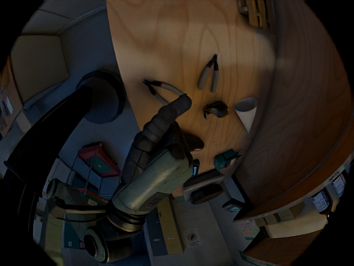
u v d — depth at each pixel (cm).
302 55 14.5
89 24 49.9
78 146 129.6
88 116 85.8
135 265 136.8
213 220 177.3
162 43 21.8
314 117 17.6
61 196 13.9
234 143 57.2
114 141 143.0
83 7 26.4
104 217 9.4
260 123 53.7
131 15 15.1
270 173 47.4
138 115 32.6
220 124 44.1
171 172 10.6
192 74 28.8
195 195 61.6
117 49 19.7
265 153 52.1
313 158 18.0
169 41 21.8
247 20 18.6
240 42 24.1
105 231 7.8
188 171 13.1
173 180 11.6
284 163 36.5
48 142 27.6
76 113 57.1
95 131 124.7
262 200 52.1
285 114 34.1
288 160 33.8
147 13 15.7
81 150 117.5
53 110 33.6
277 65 29.9
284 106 33.8
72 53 60.8
